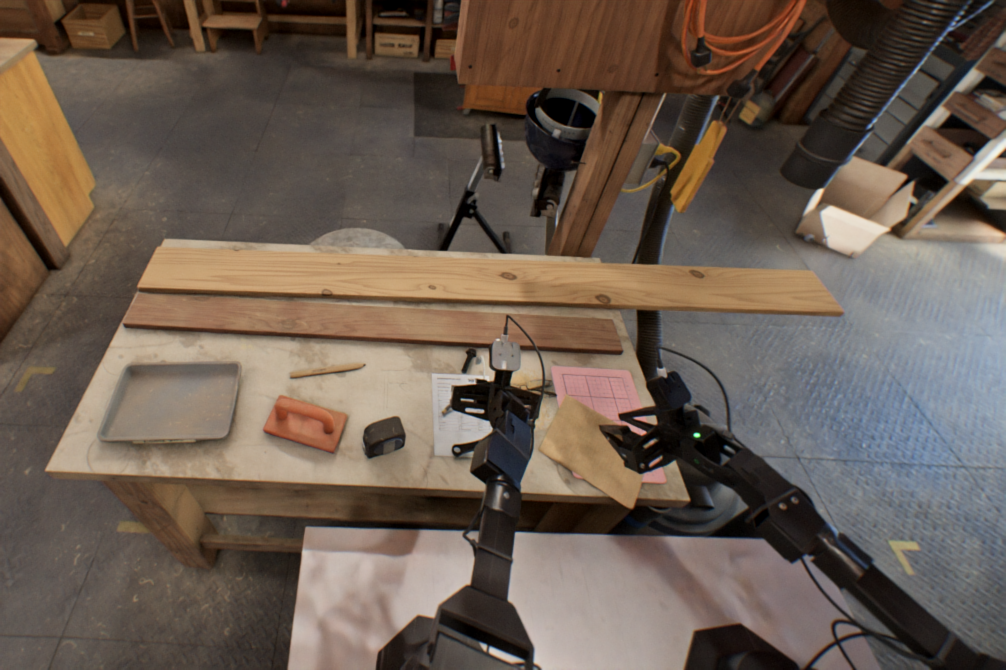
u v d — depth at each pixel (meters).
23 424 1.860
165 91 3.703
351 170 3.063
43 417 1.881
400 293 1.245
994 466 1.853
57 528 1.616
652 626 0.869
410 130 3.413
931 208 2.598
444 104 3.685
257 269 1.289
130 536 1.606
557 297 1.250
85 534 1.606
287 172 3.029
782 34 0.874
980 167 2.409
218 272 1.277
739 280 1.310
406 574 0.913
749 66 1.006
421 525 1.654
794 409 1.995
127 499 1.119
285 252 1.336
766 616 0.884
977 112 2.394
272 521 1.649
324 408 1.022
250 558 1.572
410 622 0.856
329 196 2.876
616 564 0.935
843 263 2.603
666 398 0.720
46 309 2.242
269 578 1.535
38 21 3.915
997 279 2.552
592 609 0.884
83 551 1.572
